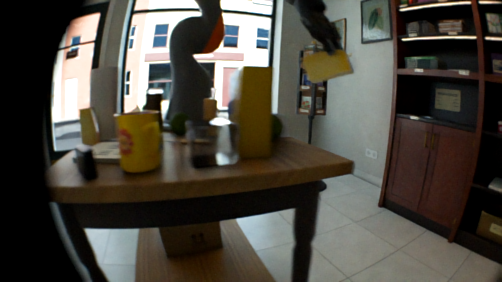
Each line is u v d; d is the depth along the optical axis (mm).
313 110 2043
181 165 396
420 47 1692
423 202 1468
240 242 972
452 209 1237
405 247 1261
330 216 1720
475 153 1084
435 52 1564
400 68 1638
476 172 1146
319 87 2054
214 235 888
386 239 1377
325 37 500
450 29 1145
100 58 1797
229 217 437
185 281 661
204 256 833
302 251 539
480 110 1032
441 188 1338
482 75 981
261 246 1310
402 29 1587
